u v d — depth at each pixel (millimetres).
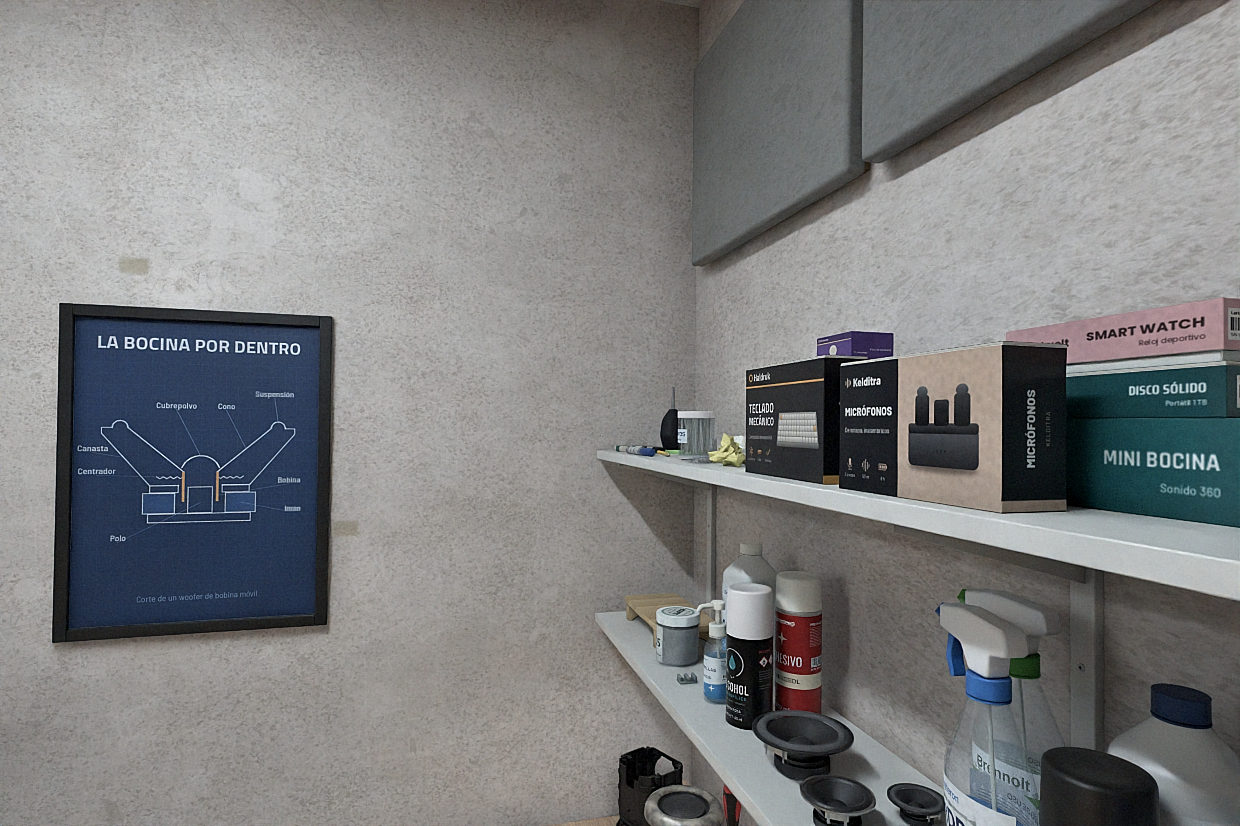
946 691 814
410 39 1449
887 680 919
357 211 1418
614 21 1568
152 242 1320
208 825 1337
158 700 1316
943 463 520
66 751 1277
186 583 1323
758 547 1116
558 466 1525
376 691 1420
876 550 945
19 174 1265
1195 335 444
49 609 1271
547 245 1523
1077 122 658
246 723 1356
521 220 1508
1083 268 650
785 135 1117
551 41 1529
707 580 1494
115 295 1303
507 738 1490
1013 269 728
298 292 1387
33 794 1263
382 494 1426
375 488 1423
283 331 1372
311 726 1387
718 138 1385
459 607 1466
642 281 1581
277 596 1365
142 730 1309
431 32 1461
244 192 1363
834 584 1043
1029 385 477
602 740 1547
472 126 1482
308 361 1383
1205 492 432
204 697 1337
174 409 1320
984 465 484
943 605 612
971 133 788
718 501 1472
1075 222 659
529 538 1507
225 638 1347
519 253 1506
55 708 1273
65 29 1286
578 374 1539
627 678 1563
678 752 1594
